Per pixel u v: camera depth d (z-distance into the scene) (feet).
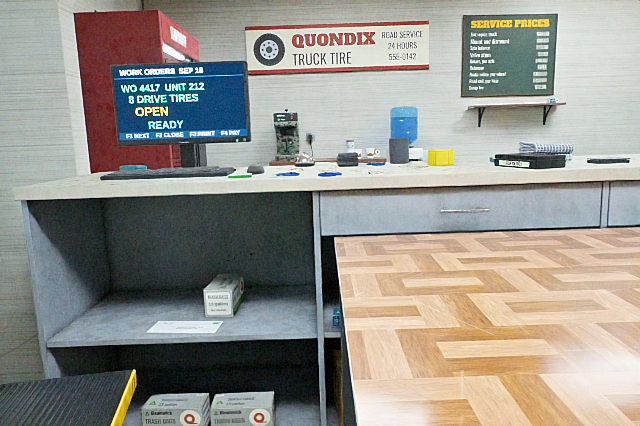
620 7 15.919
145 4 15.784
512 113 16.432
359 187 5.079
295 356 7.324
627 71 16.244
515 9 15.902
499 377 2.066
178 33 9.802
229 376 7.086
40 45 6.239
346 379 4.968
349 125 16.451
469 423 1.751
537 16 15.899
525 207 5.194
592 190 5.171
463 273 3.557
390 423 1.767
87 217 6.470
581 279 3.330
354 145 16.559
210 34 15.948
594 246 4.210
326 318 5.817
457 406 1.861
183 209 6.956
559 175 5.076
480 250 4.205
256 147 16.543
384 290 3.238
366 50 15.974
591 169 5.070
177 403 5.766
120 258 7.062
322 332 5.398
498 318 2.701
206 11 15.834
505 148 16.617
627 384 1.977
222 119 6.484
